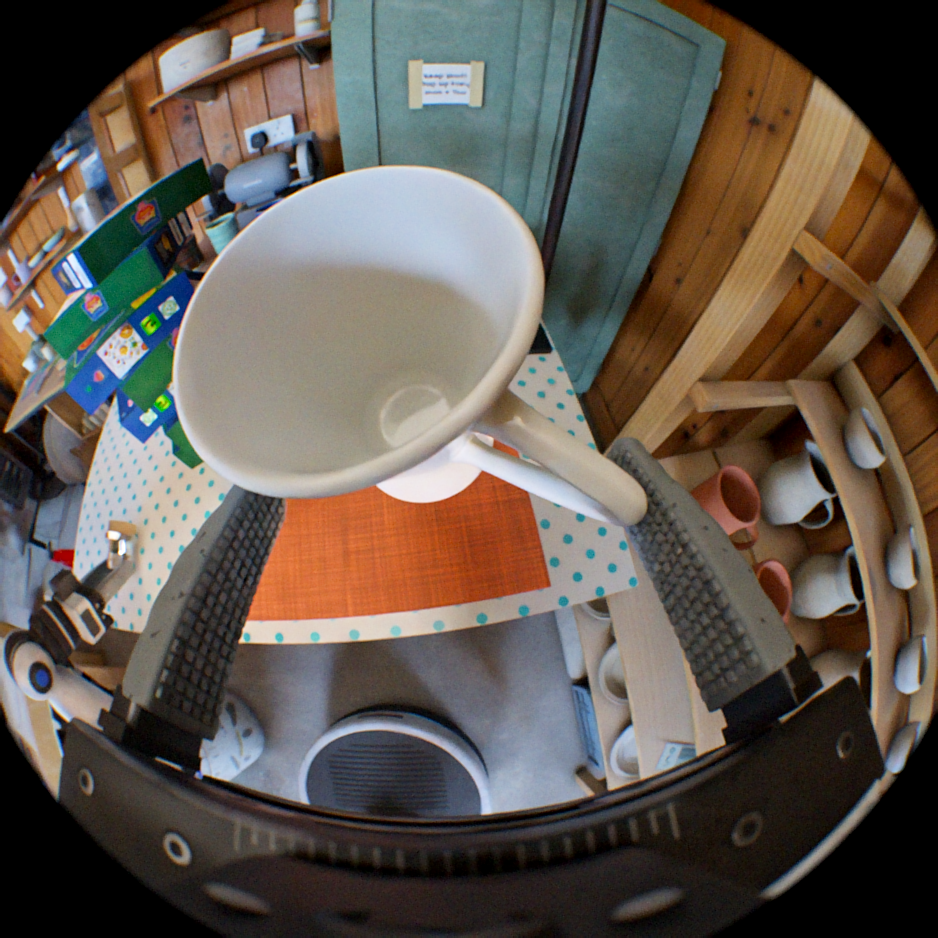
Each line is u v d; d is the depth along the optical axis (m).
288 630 0.293
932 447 0.144
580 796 0.747
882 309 0.142
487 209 0.065
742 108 0.232
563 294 0.876
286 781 0.714
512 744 0.850
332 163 0.691
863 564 0.203
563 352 1.113
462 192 0.067
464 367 0.135
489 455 0.131
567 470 0.072
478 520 0.356
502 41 0.239
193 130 0.377
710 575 0.052
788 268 0.158
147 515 0.329
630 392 1.103
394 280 0.109
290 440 0.092
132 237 0.114
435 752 0.640
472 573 0.331
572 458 0.071
